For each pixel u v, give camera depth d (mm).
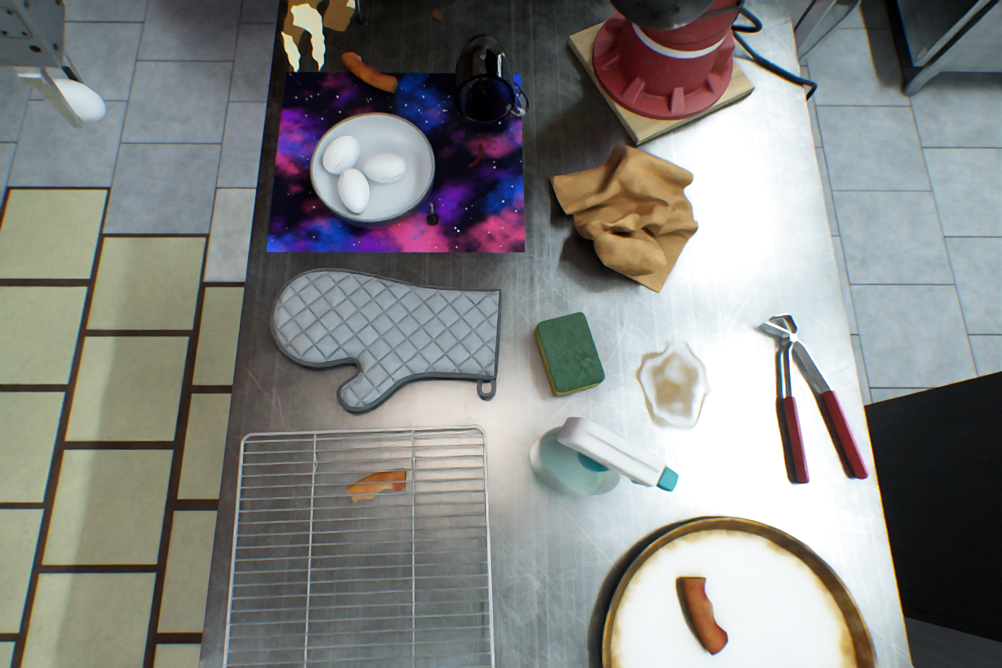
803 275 784
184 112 1890
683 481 705
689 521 675
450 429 719
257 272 774
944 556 957
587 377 707
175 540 1523
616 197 786
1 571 1496
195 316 1697
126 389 1634
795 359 751
